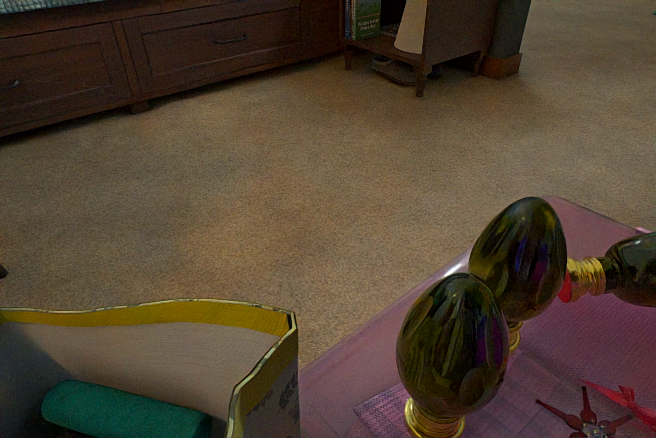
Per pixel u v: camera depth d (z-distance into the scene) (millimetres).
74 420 473
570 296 557
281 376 342
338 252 968
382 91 1738
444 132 1436
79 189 1195
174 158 1326
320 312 831
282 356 330
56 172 1271
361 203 1118
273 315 360
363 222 1054
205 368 446
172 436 447
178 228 1048
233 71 1755
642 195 1126
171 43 1555
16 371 526
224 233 1029
